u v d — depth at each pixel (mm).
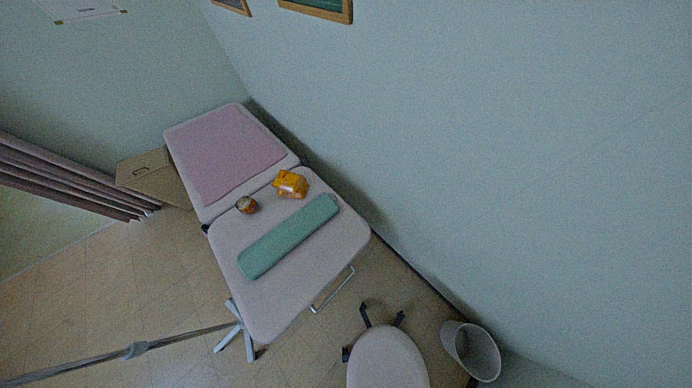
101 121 1179
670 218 230
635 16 168
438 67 323
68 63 980
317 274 731
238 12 750
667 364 348
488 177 385
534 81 244
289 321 649
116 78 1120
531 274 466
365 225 850
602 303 370
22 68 902
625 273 305
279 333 632
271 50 779
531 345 693
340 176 1173
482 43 259
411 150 512
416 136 465
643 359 380
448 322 1037
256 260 709
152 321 1154
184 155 1176
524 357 801
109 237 1507
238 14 801
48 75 960
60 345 1100
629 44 179
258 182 1026
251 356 976
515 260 477
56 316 1189
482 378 790
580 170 266
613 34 182
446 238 668
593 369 515
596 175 256
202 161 1138
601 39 188
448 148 414
